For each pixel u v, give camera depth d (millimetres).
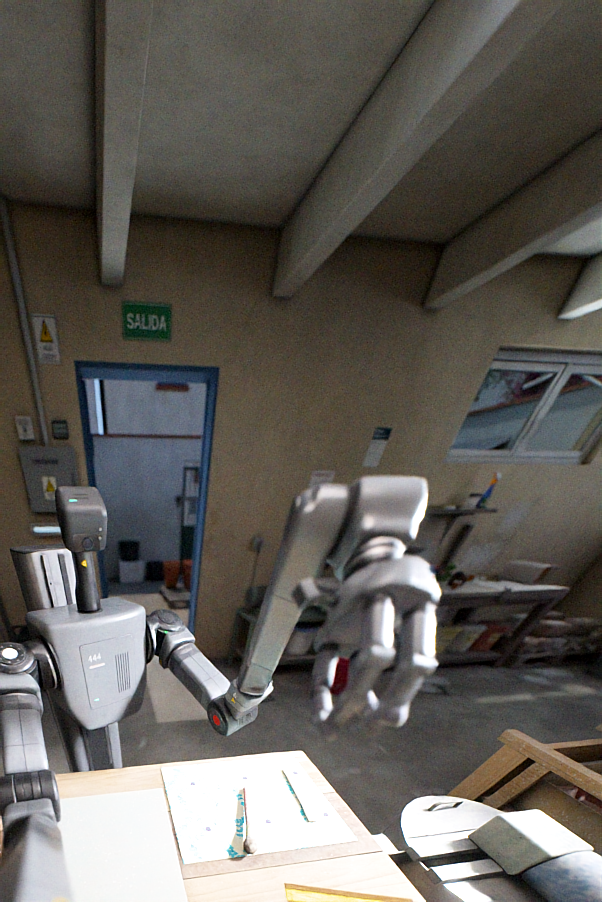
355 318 1872
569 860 538
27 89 1075
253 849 560
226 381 1979
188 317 1783
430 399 2176
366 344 1952
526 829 590
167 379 2045
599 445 2545
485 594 2593
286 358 1946
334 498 319
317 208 1379
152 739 2269
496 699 2710
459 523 2786
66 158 1291
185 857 576
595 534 3037
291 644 2943
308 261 1509
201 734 2316
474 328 1969
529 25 764
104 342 1803
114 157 1051
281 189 1423
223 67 1023
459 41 842
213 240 1622
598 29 944
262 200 1474
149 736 2298
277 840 604
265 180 1383
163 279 1683
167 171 1343
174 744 2221
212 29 941
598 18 923
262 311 1805
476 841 665
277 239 1646
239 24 931
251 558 2747
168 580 5502
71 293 1673
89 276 1645
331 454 2313
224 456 2235
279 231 1630
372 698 320
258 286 1742
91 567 632
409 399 2160
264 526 2585
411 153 1043
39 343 1772
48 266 1607
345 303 1827
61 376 1870
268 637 475
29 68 1023
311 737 2281
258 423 2138
